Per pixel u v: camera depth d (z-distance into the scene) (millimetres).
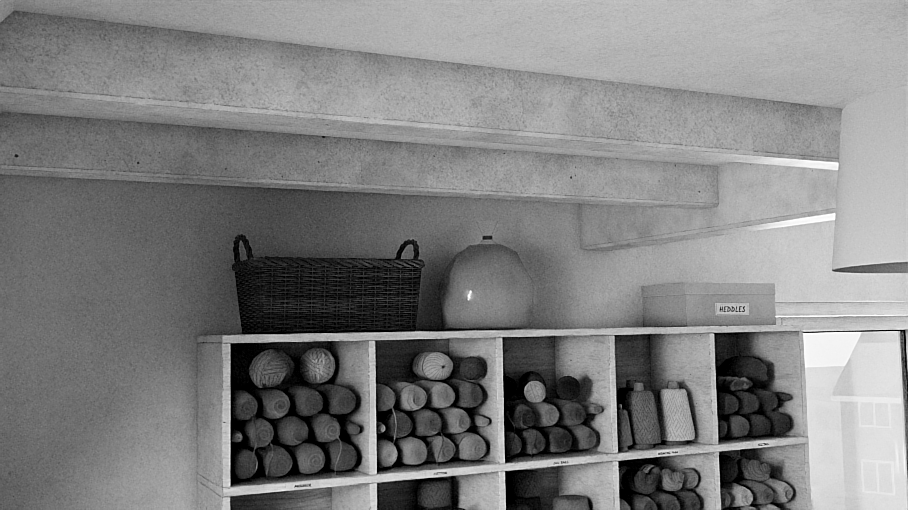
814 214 2010
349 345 2294
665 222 2437
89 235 2195
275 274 2125
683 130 1526
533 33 1227
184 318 2274
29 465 2103
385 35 1225
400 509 2466
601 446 2495
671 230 2415
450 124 1344
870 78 1483
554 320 2723
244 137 1775
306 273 2155
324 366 2296
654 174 2185
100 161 1660
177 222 2284
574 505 2471
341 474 2179
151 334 2238
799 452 2755
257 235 2366
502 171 2010
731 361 2836
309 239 2424
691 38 1260
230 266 2331
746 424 2696
